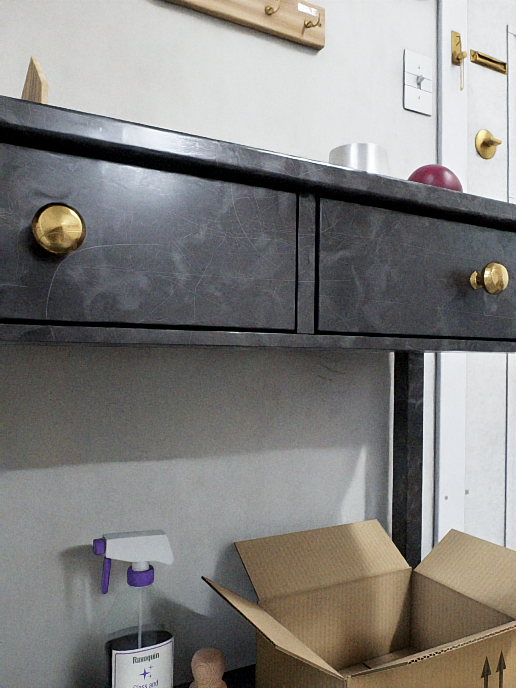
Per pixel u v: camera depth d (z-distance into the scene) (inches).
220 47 34.46
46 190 15.26
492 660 27.20
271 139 36.14
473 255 23.20
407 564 35.45
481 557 33.40
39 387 29.34
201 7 33.30
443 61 42.85
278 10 35.74
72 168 15.59
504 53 47.25
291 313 18.96
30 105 14.41
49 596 29.47
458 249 22.78
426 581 34.21
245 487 35.05
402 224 21.36
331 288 19.76
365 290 20.48
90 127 15.14
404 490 37.96
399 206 21.19
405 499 37.85
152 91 32.38
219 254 17.71
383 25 40.73
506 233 24.20
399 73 41.41
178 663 32.85
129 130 15.65
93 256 15.85
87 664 30.35
